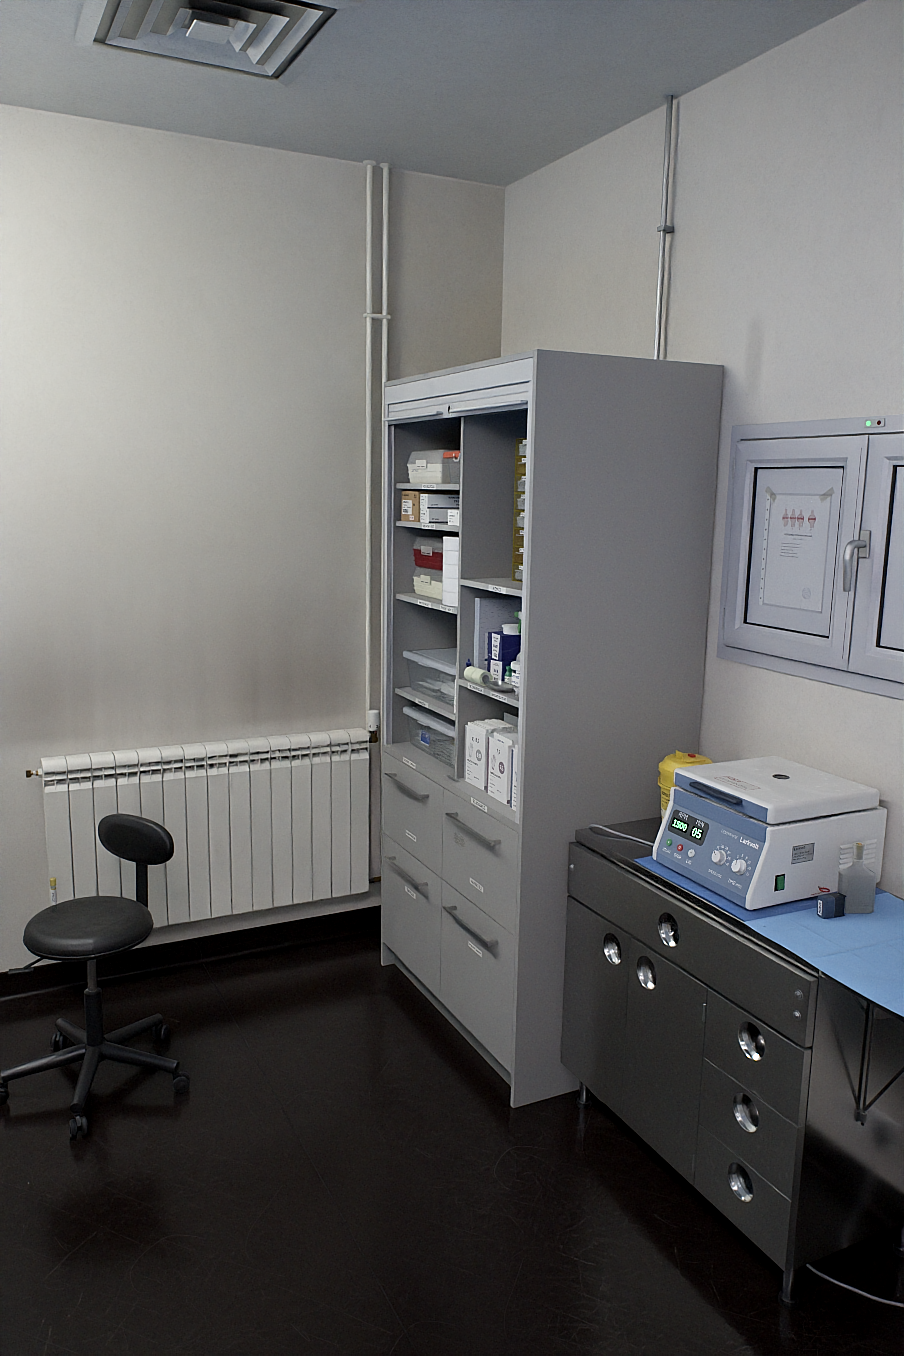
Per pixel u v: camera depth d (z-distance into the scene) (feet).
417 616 12.407
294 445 12.448
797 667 9.074
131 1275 7.888
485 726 10.723
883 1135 7.678
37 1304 7.595
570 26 8.523
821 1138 7.361
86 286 11.124
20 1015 11.697
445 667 11.280
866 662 8.295
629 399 9.252
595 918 9.371
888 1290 7.865
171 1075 10.561
